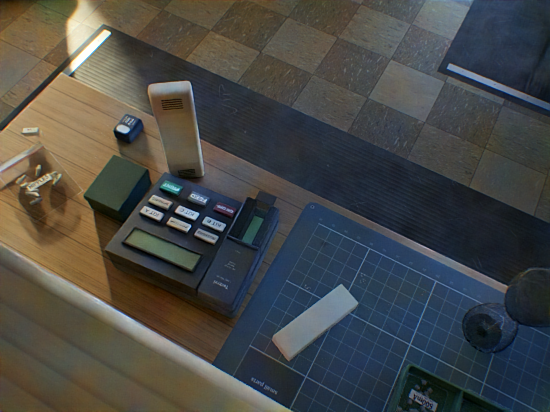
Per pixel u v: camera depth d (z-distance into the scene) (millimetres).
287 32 2022
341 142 1773
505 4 2154
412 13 2108
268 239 677
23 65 1878
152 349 76
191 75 1886
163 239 642
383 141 1789
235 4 2084
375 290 680
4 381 73
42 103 805
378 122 1828
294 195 746
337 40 2014
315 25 2048
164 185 694
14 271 81
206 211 680
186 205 682
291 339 621
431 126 1830
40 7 2024
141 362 75
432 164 1752
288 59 1953
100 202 680
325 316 637
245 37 1998
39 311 78
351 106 1857
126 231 645
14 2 2031
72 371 74
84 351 75
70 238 698
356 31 2042
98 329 77
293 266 691
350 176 1708
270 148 1747
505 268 1574
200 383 74
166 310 656
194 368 75
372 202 1664
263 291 672
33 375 74
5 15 1995
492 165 1761
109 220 713
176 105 600
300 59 1956
